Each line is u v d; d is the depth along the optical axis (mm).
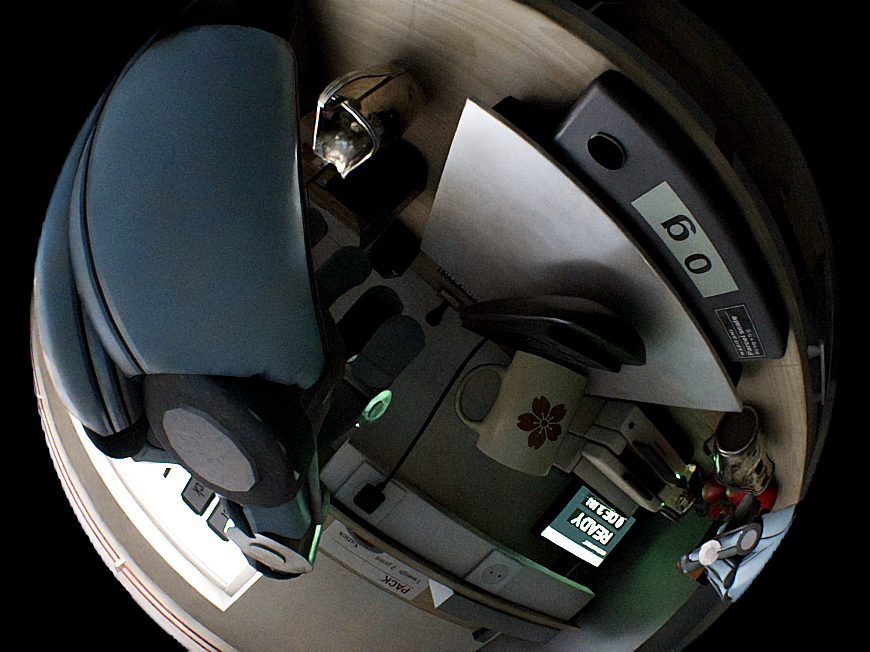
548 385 360
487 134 187
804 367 131
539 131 184
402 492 506
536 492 799
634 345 205
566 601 529
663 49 424
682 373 226
